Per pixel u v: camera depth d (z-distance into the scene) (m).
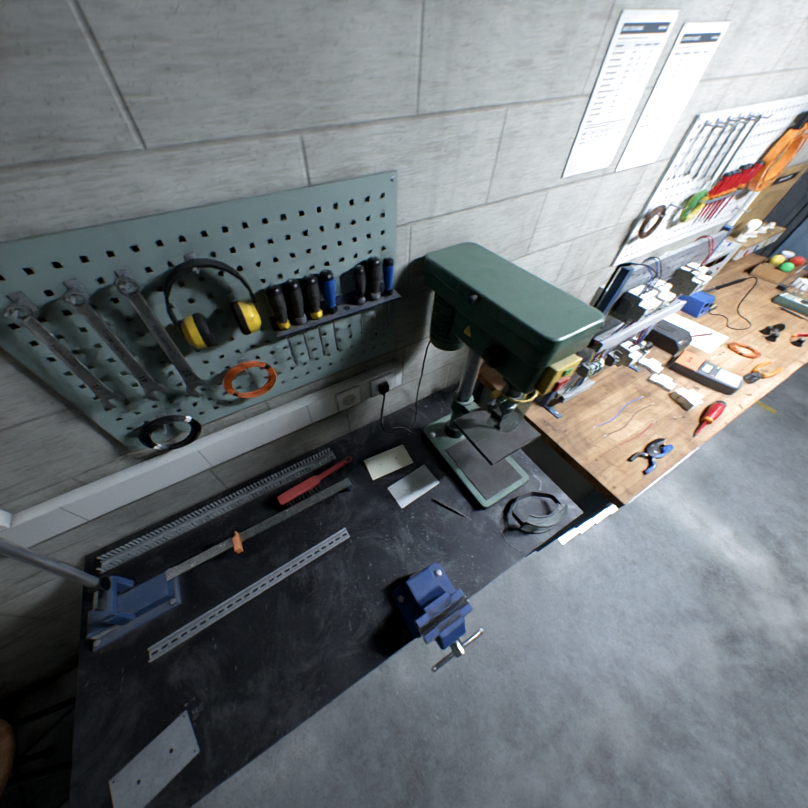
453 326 0.879
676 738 1.268
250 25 0.437
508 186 0.844
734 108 1.086
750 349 1.466
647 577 1.644
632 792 1.181
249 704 0.753
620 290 0.875
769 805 1.154
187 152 0.491
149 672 0.795
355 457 1.191
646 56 0.783
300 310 0.721
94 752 0.706
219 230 0.570
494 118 0.700
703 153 1.175
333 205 0.653
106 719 0.741
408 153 0.658
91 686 0.780
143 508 0.973
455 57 0.585
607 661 1.428
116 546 0.997
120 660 0.811
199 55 0.433
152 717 0.741
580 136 0.847
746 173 1.378
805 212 2.504
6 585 0.904
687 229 1.546
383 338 0.980
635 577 1.645
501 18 0.580
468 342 0.824
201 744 0.711
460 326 0.827
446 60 0.581
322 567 0.945
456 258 0.799
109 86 0.413
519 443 0.929
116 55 0.399
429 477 1.129
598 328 0.629
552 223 1.034
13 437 0.644
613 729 1.288
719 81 0.979
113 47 0.394
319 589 0.907
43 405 0.632
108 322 0.592
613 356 1.188
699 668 1.406
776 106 1.209
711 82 0.964
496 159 0.771
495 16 0.573
